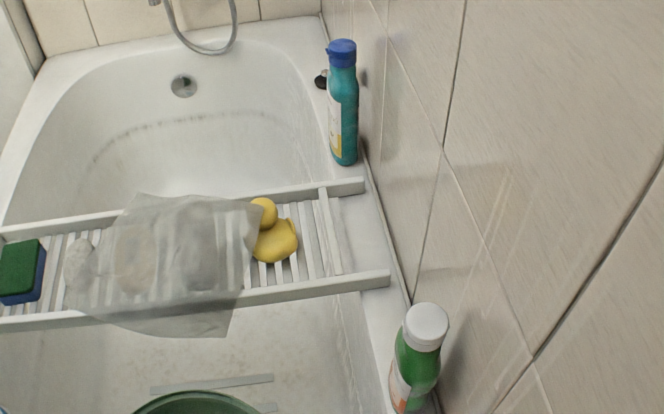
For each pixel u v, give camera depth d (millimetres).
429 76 438
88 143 1089
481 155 347
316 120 908
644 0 160
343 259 764
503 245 330
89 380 914
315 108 921
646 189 182
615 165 197
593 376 229
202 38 1104
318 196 757
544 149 258
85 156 1081
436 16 393
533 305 293
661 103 162
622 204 196
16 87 1050
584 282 234
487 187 345
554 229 258
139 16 1084
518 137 286
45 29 1050
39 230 706
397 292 653
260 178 1286
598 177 211
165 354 1009
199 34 1117
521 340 315
